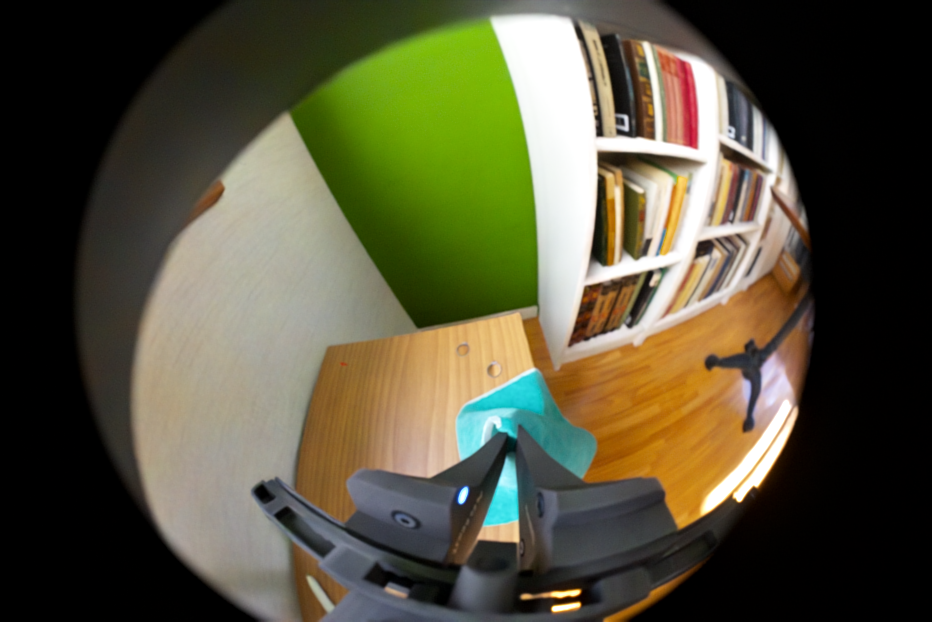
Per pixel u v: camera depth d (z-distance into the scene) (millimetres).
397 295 828
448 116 388
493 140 428
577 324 550
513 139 421
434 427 241
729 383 268
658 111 135
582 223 311
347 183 505
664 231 305
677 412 386
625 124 193
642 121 171
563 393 653
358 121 383
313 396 323
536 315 901
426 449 223
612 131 196
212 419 140
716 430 215
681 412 374
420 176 504
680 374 461
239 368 214
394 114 379
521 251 674
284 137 329
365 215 582
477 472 56
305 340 369
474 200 553
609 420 516
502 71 291
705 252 322
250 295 262
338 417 283
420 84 325
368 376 323
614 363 639
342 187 512
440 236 641
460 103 362
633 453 396
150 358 73
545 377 719
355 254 612
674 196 239
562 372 706
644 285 463
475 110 374
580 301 483
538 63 183
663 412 422
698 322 521
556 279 544
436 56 270
